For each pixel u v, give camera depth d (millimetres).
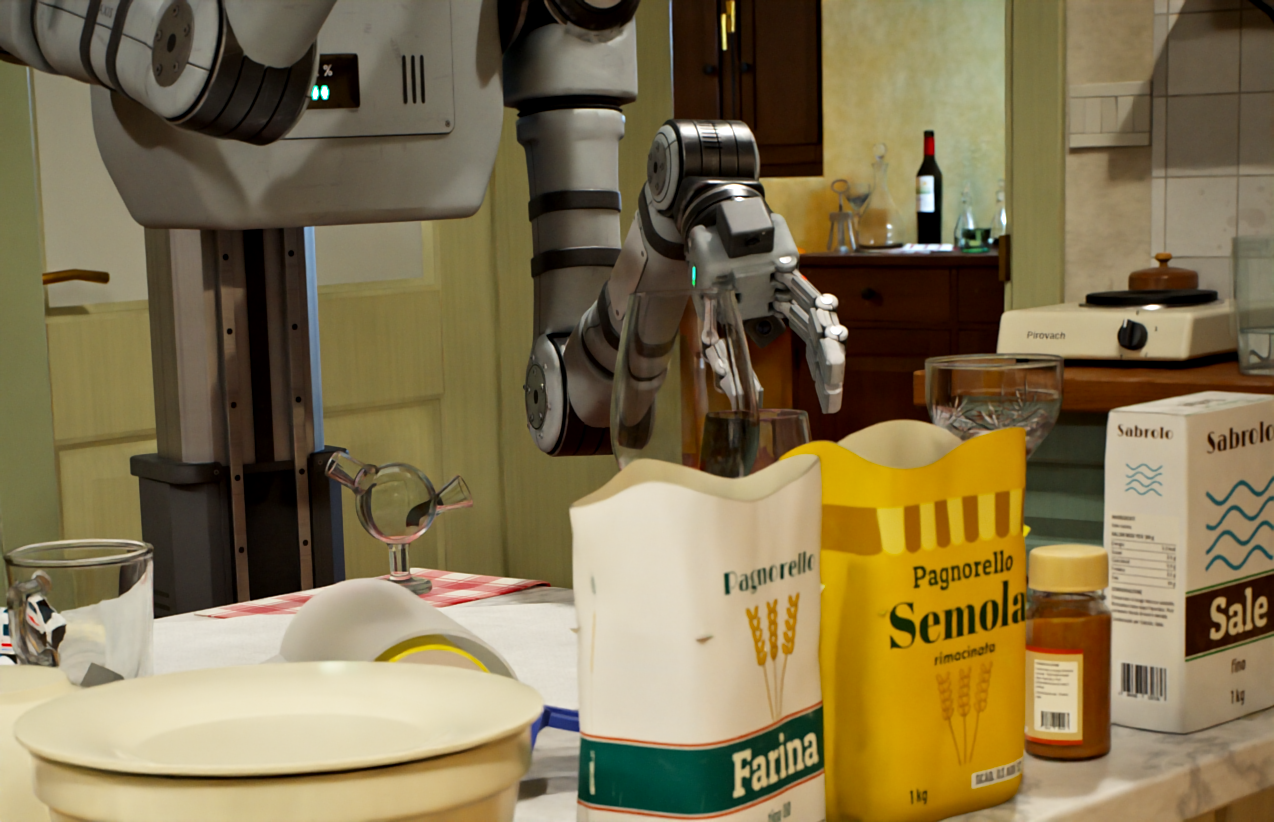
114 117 2137
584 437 2213
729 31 8320
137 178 2148
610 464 4663
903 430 1315
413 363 4239
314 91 2072
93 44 1859
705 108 8450
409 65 2108
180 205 2110
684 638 1115
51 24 1908
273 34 1704
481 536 4387
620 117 2230
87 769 992
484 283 4326
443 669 1128
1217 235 3487
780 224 1893
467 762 995
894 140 7899
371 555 4229
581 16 2194
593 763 1149
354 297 4138
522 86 2208
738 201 1877
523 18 2175
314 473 2341
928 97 7798
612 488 1168
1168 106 3502
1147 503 1416
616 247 2226
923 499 1230
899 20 7819
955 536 1246
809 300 1855
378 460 4216
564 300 2219
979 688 1271
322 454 2341
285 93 1735
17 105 3369
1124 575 1434
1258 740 1417
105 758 992
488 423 4368
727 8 8310
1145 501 1417
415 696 1106
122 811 981
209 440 2296
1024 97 3635
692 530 1111
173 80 1729
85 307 3807
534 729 1303
